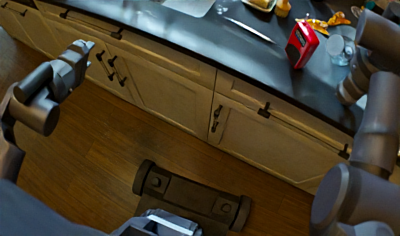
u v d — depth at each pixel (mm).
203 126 1144
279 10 637
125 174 1387
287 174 1190
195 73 750
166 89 989
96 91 1566
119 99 1550
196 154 1443
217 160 1434
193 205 1159
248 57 598
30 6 867
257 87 600
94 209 1303
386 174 237
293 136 784
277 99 645
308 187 1190
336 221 201
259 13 654
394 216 191
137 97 1259
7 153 323
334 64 605
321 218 225
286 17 654
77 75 521
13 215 91
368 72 352
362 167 253
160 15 640
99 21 729
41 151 1405
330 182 246
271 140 921
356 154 267
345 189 209
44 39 1232
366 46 306
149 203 1175
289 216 1324
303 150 855
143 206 1168
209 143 1348
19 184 1310
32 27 1149
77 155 1411
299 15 661
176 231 627
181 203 1160
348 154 629
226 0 668
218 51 602
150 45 738
